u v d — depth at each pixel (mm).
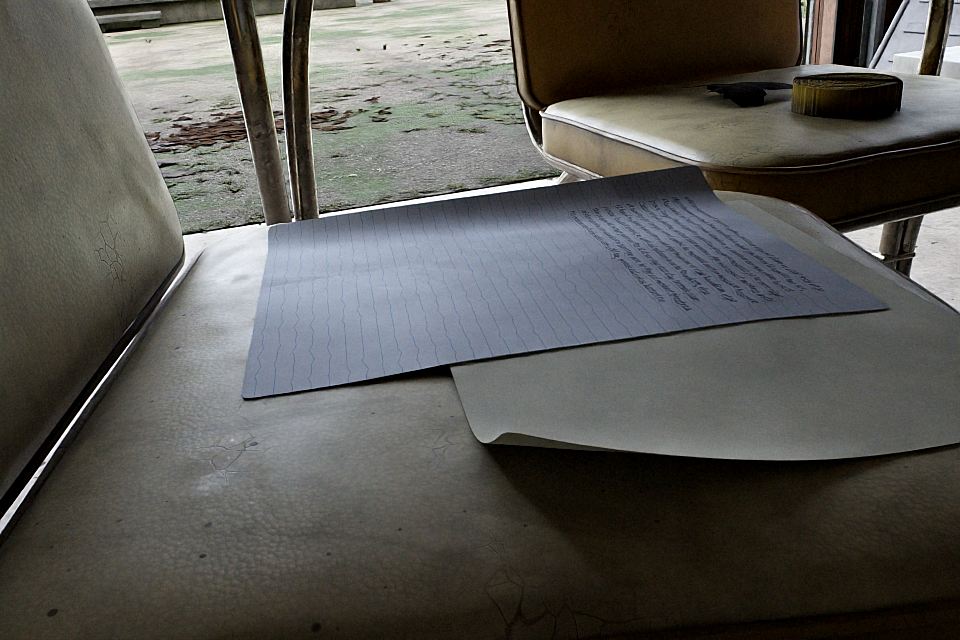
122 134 491
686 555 241
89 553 258
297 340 386
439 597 234
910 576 233
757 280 407
